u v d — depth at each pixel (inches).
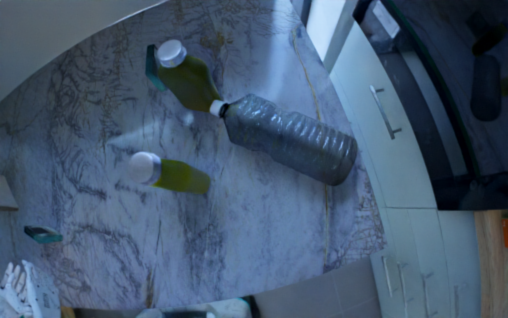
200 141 17.32
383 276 32.49
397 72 17.95
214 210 16.12
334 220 15.78
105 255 15.23
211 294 14.64
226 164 16.88
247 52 19.12
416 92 16.28
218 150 17.13
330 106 17.79
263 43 19.33
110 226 15.82
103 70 19.36
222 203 16.23
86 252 15.23
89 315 39.20
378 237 15.35
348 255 15.13
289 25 19.83
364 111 28.32
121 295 14.42
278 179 16.56
